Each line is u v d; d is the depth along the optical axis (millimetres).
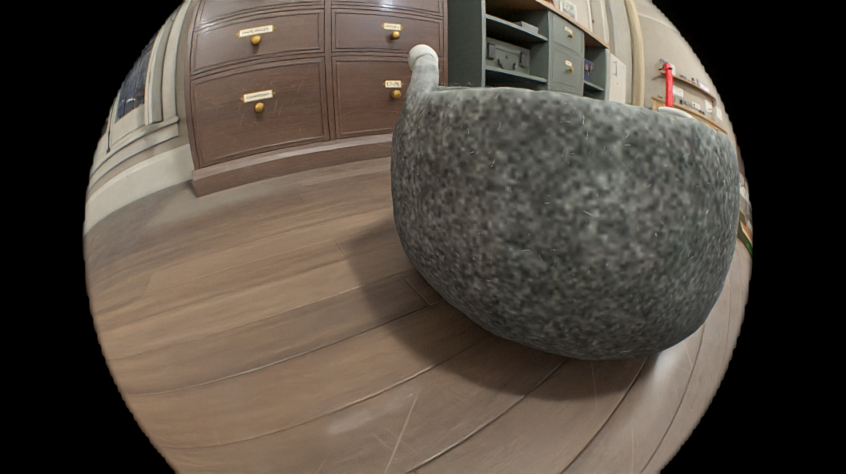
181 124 863
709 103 1748
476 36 950
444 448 163
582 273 130
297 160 853
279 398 193
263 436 158
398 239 442
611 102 103
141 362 179
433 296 319
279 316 283
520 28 1004
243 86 656
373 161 963
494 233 153
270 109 739
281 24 618
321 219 517
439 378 220
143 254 392
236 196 680
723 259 99
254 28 577
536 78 1189
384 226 485
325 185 717
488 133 144
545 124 121
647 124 95
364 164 923
